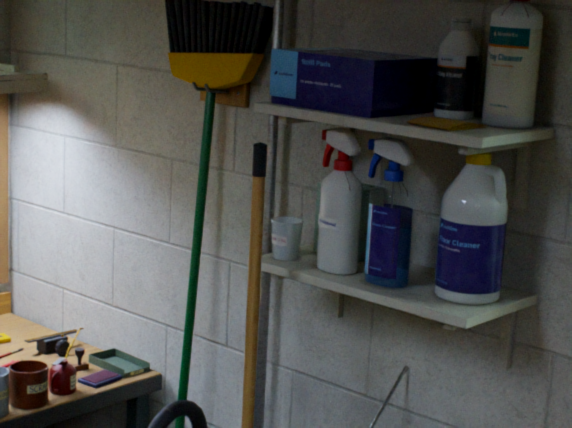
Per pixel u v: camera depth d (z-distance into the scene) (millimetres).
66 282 2970
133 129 2716
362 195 2160
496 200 1911
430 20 2114
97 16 2754
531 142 1997
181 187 2628
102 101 2781
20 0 2954
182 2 2463
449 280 1942
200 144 2568
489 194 1909
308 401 2442
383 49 2195
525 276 2046
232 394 2599
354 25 2234
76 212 2905
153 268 2730
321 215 2099
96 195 2842
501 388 2109
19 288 3118
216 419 2646
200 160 2470
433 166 2150
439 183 2146
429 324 2202
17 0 2963
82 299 2933
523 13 1884
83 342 2923
